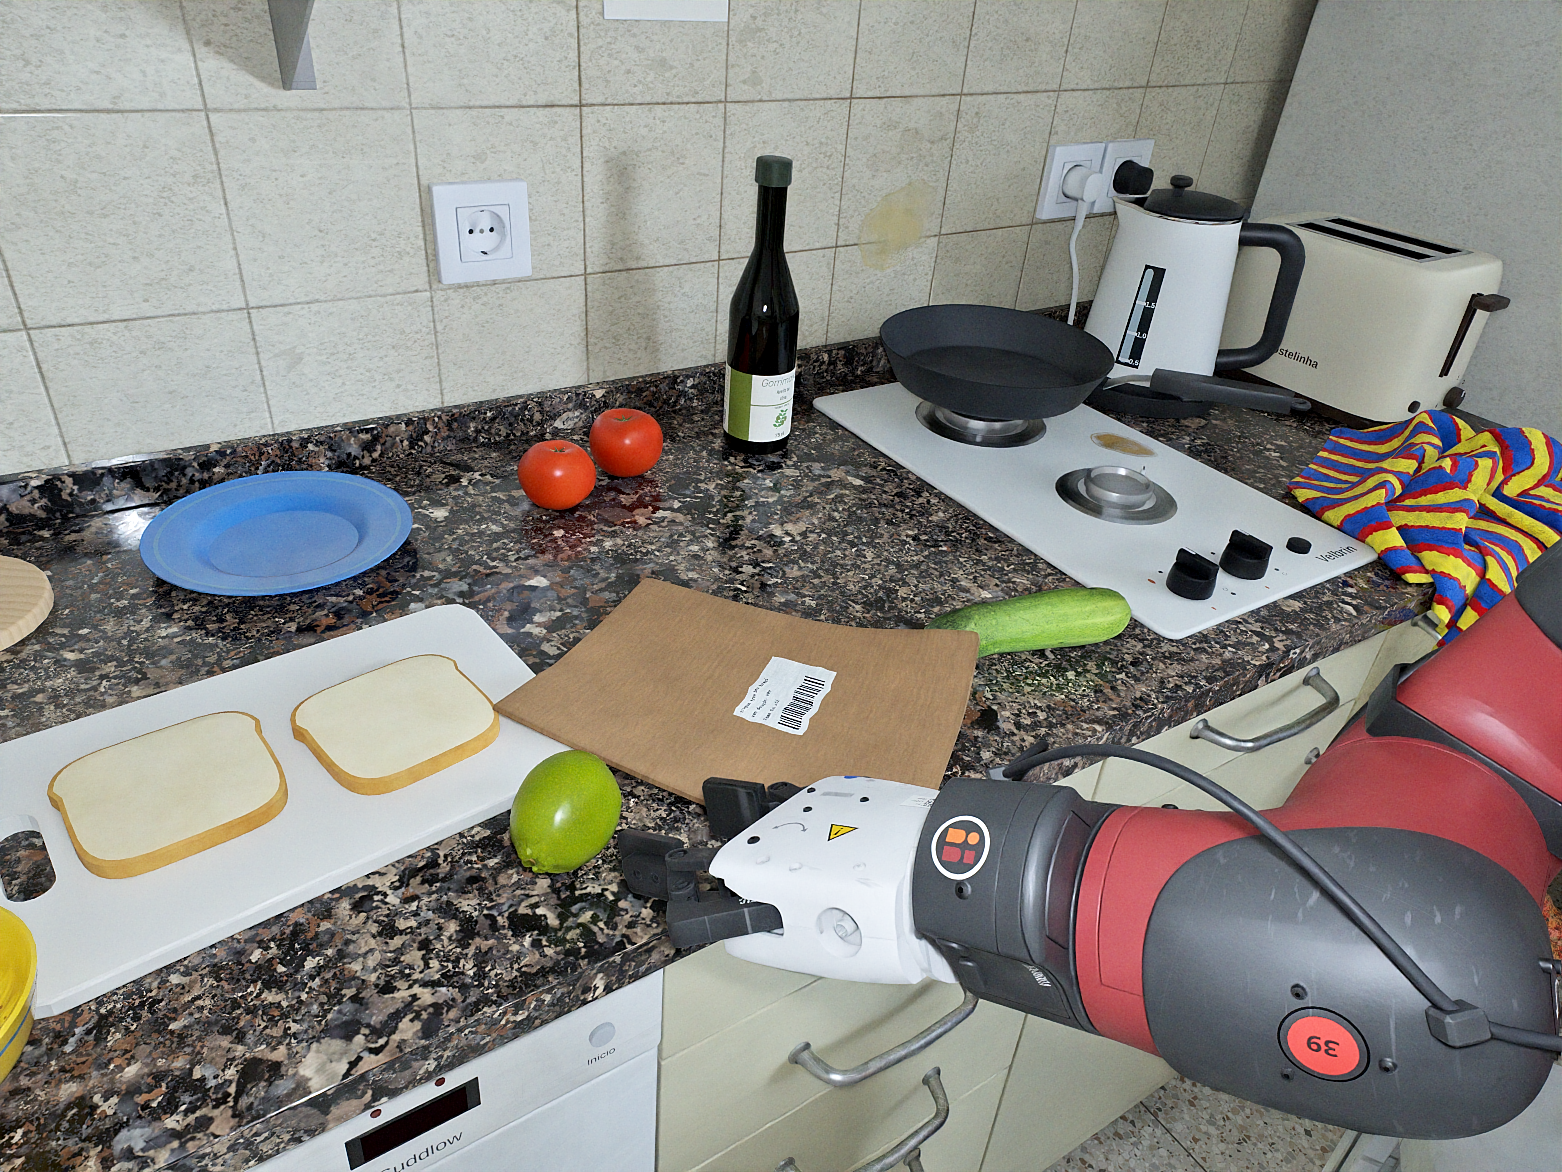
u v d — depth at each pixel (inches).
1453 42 49.83
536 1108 25.44
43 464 34.48
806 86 42.52
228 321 35.29
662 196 41.42
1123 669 32.28
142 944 21.37
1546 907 67.54
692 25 38.87
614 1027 25.35
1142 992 13.99
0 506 33.77
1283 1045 12.85
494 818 25.37
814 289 47.53
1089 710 30.49
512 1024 21.67
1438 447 43.05
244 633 30.62
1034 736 29.35
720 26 39.46
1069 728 29.75
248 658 29.70
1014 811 14.85
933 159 47.66
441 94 35.45
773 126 42.57
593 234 40.63
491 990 21.53
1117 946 14.19
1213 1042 13.39
